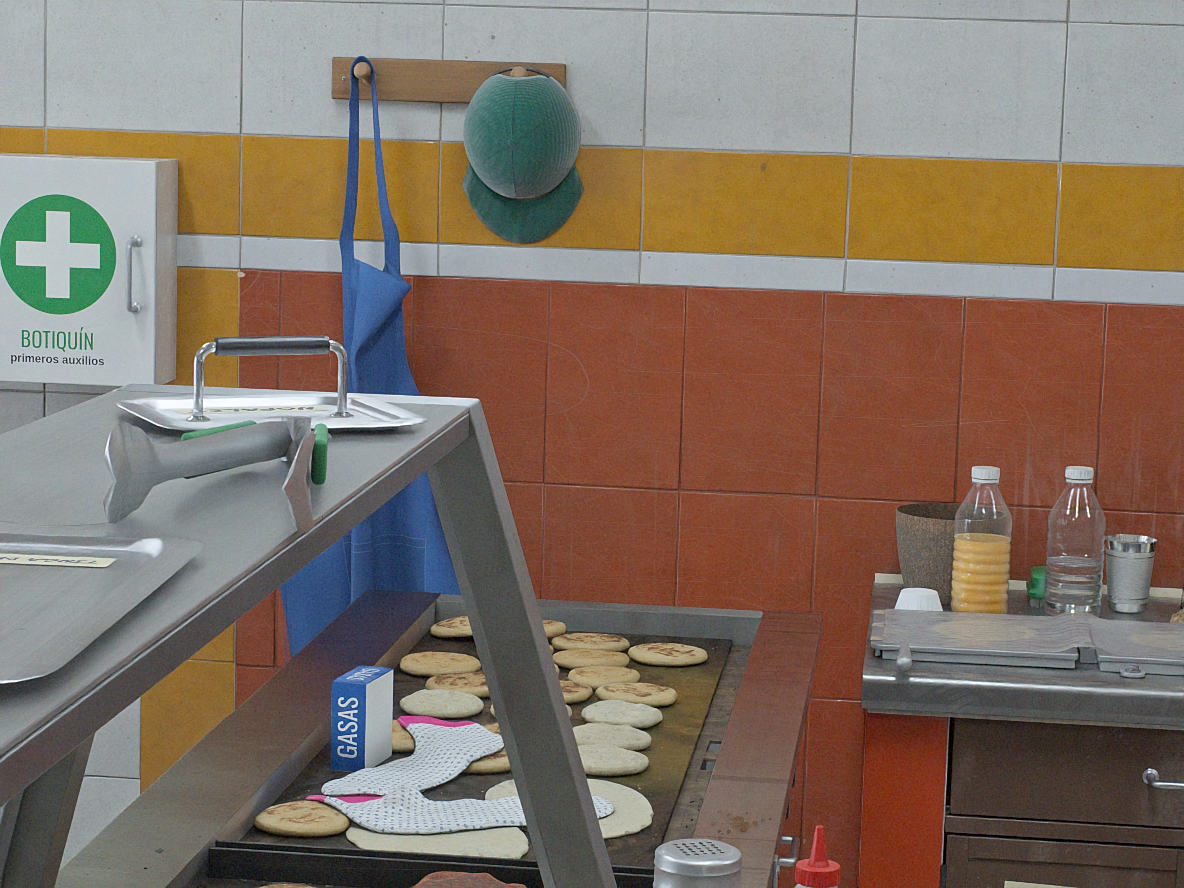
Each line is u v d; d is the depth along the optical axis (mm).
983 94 4093
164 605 1183
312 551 1409
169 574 1220
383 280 4131
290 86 4217
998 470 3917
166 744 4380
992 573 3908
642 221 4181
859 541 4203
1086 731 3583
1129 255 4098
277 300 4264
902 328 4153
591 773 3027
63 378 4192
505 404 4242
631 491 4236
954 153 4109
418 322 4241
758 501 4215
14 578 1227
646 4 4135
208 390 1925
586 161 4177
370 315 4121
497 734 3104
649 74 4149
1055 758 3593
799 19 4111
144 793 2777
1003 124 4095
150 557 1287
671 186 4167
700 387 4202
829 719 4246
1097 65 4067
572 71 4162
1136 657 3605
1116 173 4084
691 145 4155
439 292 4231
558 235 4197
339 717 3012
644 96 4156
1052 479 4156
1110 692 3525
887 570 4204
